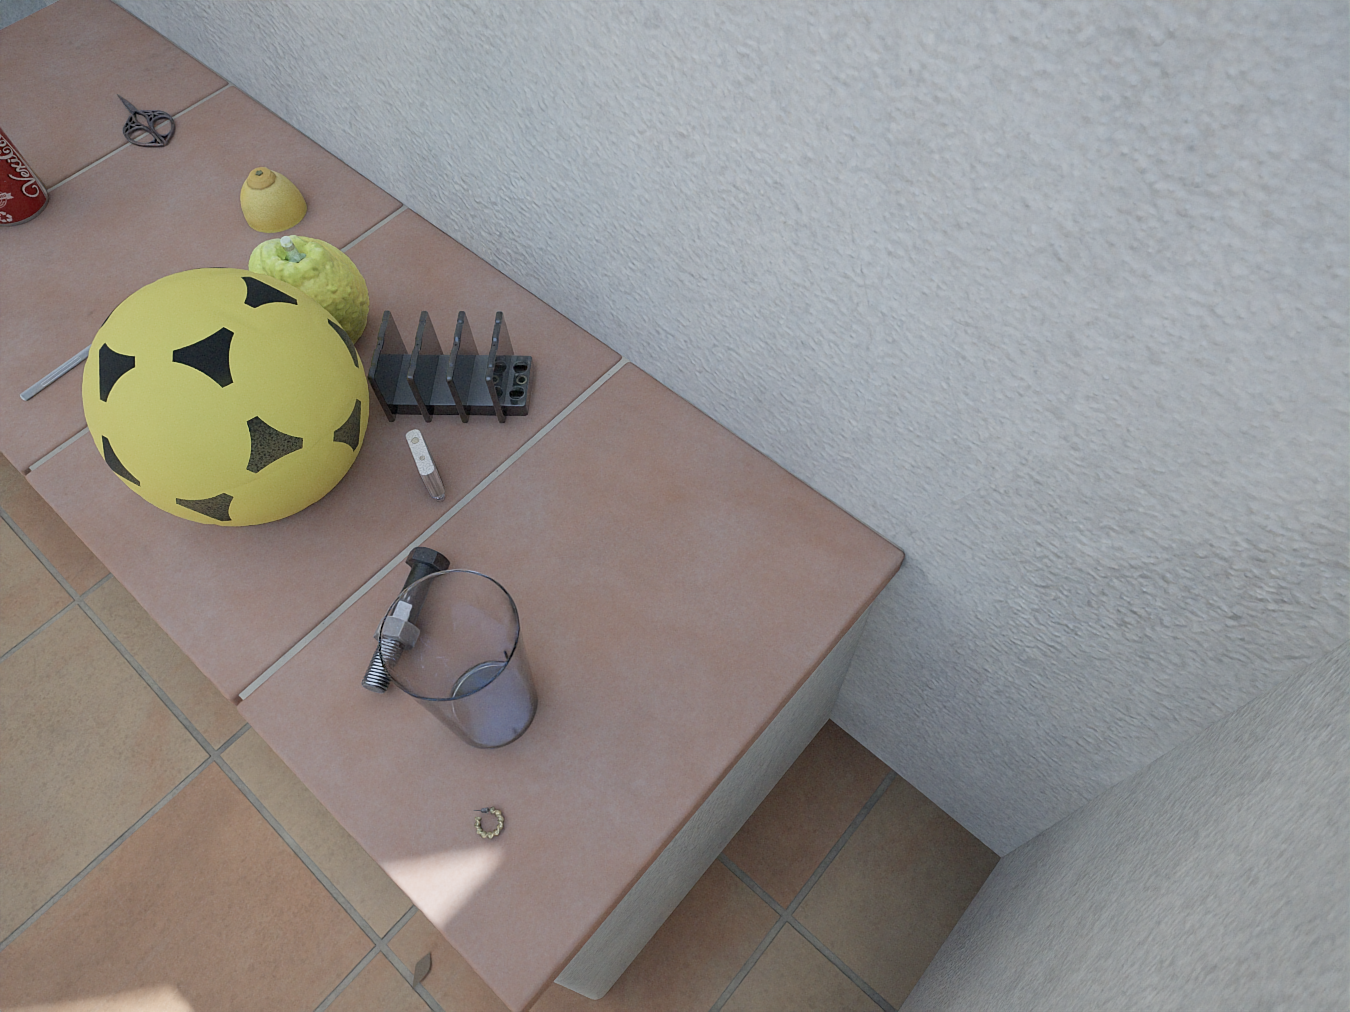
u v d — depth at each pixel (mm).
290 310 676
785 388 712
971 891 1056
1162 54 362
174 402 627
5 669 1217
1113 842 656
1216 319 424
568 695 696
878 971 1017
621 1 548
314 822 1110
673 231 672
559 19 598
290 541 768
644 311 781
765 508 775
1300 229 372
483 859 638
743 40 503
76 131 1040
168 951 1042
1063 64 392
